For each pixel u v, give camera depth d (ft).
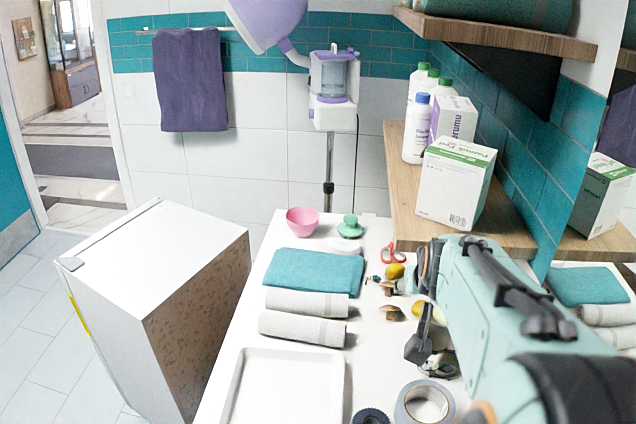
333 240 3.604
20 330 5.733
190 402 3.809
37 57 16.155
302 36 5.692
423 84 2.871
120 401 4.893
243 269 4.256
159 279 3.367
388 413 2.174
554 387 0.202
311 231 3.764
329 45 5.723
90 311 3.527
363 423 2.071
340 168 6.733
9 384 4.731
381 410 2.088
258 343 2.502
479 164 1.796
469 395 0.464
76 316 6.241
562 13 1.472
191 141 6.758
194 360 3.738
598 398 0.188
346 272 3.251
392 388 2.337
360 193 6.936
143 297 3.148
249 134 6.586
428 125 2.556
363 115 6.223
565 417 0.180
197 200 7.373
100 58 6.074
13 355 5.234
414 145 2.628
